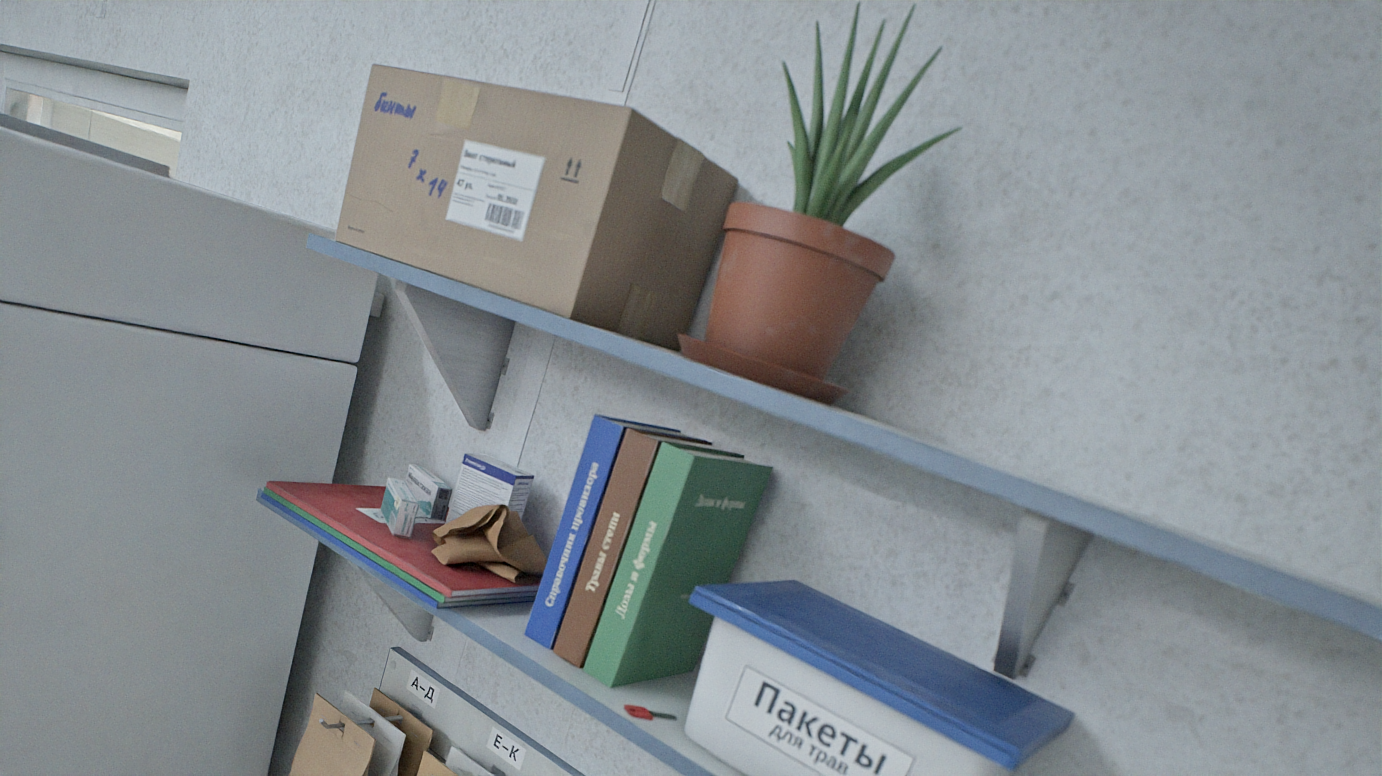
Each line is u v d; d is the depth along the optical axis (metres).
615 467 0.836
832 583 0.903
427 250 0.905
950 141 0.792
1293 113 0.646
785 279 0.725
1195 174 0.686
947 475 0.620
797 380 0.740
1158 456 0.721
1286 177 0.653
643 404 1.018
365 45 1.232
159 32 1.540
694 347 0.770
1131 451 0.733
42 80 1.982
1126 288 0.723
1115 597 0.751
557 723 1.143
